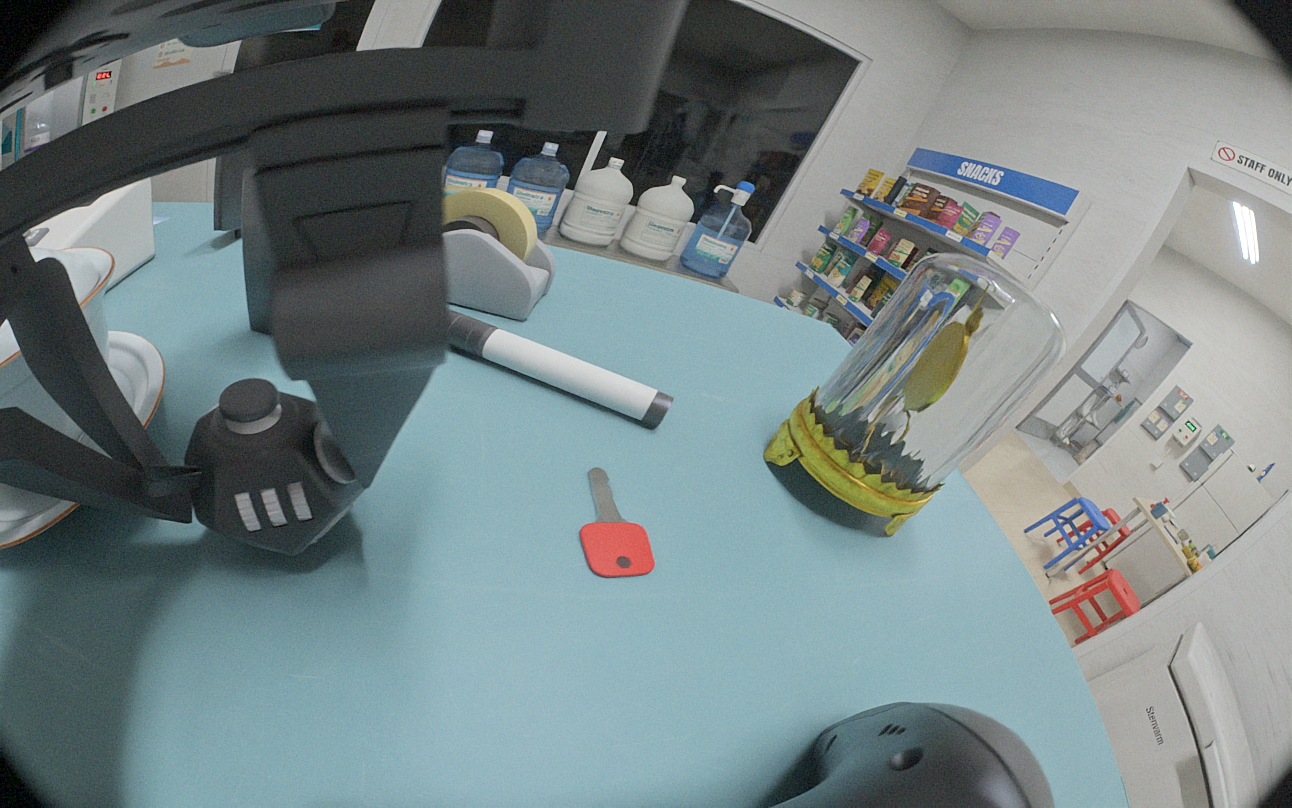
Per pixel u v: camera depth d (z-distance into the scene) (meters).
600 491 0.155
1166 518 1.304
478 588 0.111
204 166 1.349
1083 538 1.654
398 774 0.061
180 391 0.112
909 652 0.135
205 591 0.072
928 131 1.742
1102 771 0.081
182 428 0.103
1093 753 0.093
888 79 1.589
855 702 0.112
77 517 0.058
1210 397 1.733
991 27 1.098
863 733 0.071
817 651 0.127
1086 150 0.911
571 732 0.085
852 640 0.135
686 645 0.117
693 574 0.141
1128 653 0.641
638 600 0.126
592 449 0.175
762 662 0.119
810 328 0.421
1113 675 0.547
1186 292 1.909
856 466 0.168
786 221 2.281
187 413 0.108
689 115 1.819
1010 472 2.736
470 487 0.139
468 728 0.077
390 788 0.057
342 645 0.082
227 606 0.073
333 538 0.104
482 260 0.210
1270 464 1.036
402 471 0.133
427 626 0.096
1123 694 0.406
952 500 0.243
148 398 0.086
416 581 0.105
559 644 0.106
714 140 1.937
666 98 1.737
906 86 1.611
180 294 0.150
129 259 0.133
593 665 0.104
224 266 0.183
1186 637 0.403
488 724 0.080
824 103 1.771
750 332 0.346
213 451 0.063
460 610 0.104
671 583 0.135
